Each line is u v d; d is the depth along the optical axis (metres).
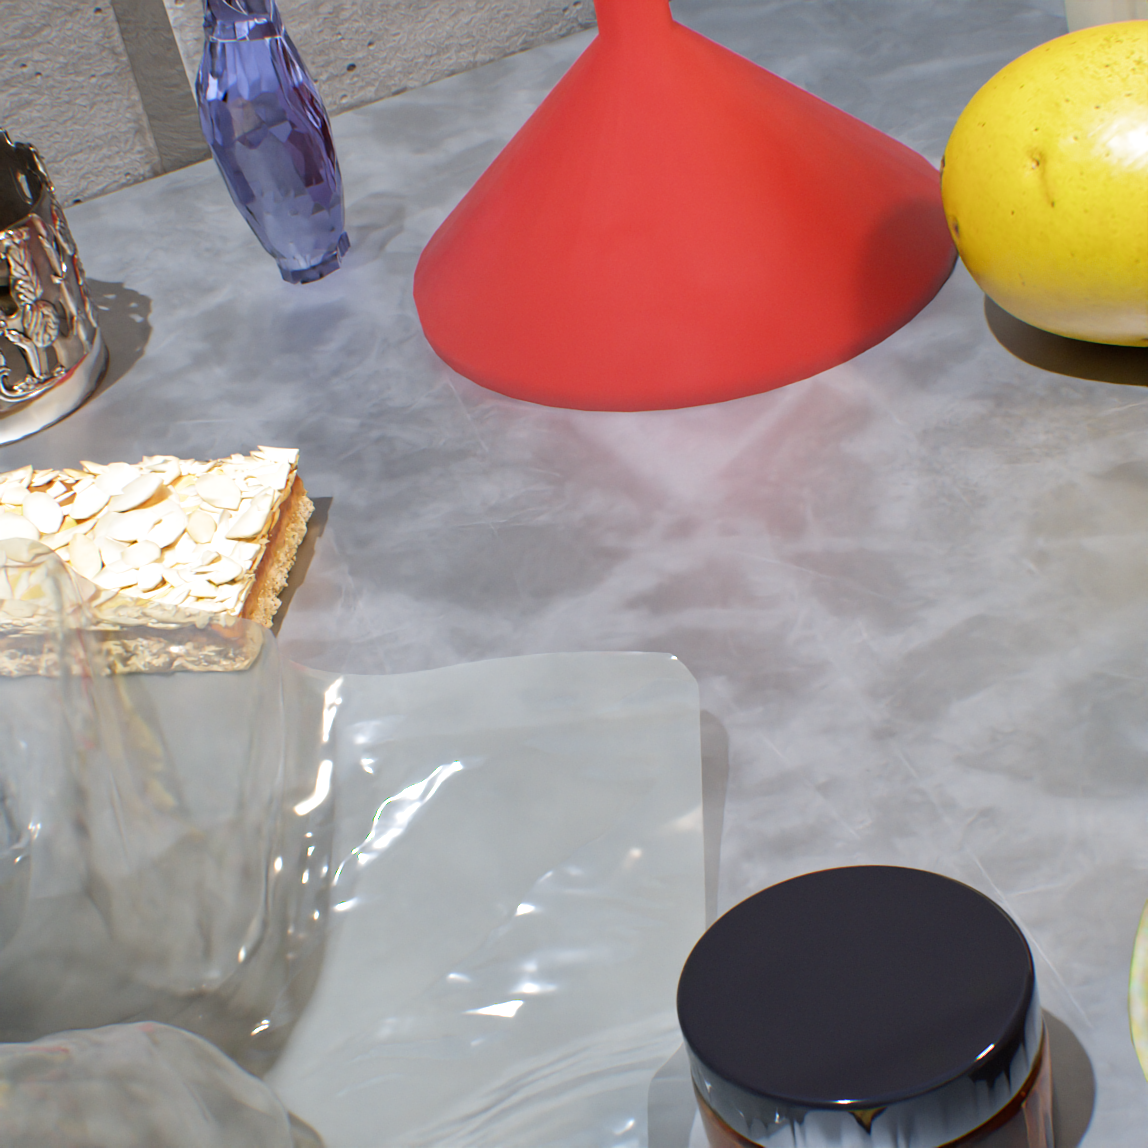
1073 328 0.617
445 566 0.616
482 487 0.636
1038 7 0.764
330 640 0.602
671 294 0.645
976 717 0.551
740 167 0.649
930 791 0.537
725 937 0.460
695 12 0.794
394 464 0.649
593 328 0.649
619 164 0.649
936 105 0.733
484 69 0.789
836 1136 0.433
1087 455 0.609
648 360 0.645
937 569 0.587
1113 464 0.605
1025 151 0.602
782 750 0.552
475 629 0.597
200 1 0.752
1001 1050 0.434
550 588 0.604
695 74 0.651
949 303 0.662
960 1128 0.436
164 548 0.612
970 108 0.623
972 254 0.620
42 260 0.669
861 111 0.737
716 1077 0.439
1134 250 0.594
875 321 0.650
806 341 0.645
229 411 0.677
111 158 0.766
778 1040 0.441
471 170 0.747
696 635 0.584
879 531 0.600
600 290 0.649
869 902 0.460
